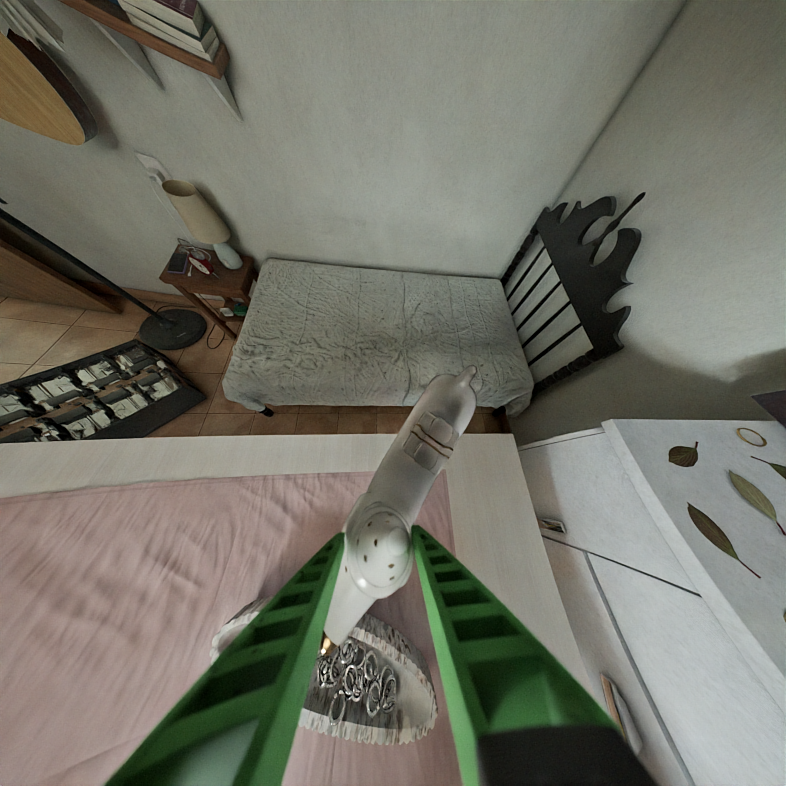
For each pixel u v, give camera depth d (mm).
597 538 518
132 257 1385
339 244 1274
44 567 380
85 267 1195
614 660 508
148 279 1505
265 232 1219
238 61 814
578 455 554
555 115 925
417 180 1035
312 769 325
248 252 1316
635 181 844
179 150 986
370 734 297
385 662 332
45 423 1130
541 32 795
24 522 400
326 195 1075
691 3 810
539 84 864
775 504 432
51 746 326
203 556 392
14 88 840
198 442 465
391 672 325
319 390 1035
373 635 328
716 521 407
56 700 337
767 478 451
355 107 866
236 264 1237
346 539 103
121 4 708
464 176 1035
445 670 51
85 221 1250
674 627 420
